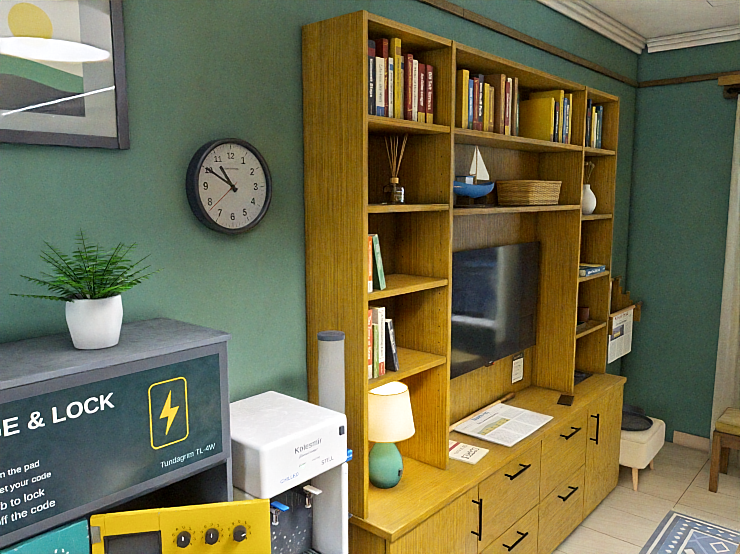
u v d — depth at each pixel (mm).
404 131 2156
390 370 2133
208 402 1445
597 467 3378
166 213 1670
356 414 1990
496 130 2563
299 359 2101
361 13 1800
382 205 1984
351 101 1862
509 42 2987
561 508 3031
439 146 2238
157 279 1667
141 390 1310
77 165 1479
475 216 2831
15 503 1137
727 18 3775
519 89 3040
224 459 1496
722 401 4084
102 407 1248
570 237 3202
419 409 2431
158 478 1362
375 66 1928
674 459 4225
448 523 2217
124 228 1583
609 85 4017
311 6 2000
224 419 1485
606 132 3492
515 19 3011
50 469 1180
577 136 3122
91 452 1239
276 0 1889
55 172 1442
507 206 2786
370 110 1927
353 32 1828
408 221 2368
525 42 3077
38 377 1148
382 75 1952
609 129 3479
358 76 1833
